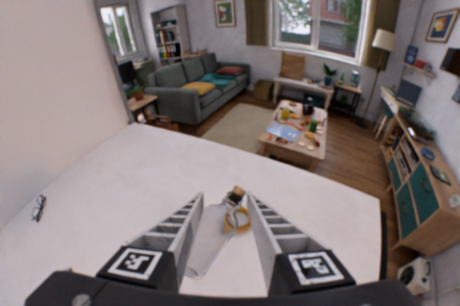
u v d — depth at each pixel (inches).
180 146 31.21
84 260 17.70
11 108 19.00
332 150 71.64
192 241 4.75
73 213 23.08
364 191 52.72
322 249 2.65
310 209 18.89
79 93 28.42
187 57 138.51
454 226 16.01
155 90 87.74
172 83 94.18
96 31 25.16
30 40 16.71
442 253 19.88
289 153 52.83
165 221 4.53
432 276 20.15
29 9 13.67
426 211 23.18
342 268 1.99
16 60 16.46
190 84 90.49
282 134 55.19
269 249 3.14
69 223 21.81
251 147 79.14
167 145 32.00
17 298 13.46
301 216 18.48
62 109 26.88
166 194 23.66
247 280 14.73
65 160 30.85
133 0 120.54
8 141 20.28
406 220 31.07
